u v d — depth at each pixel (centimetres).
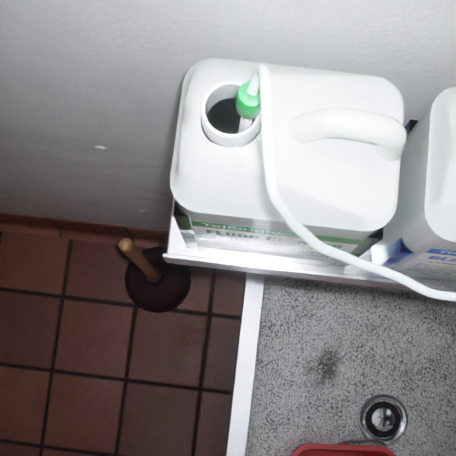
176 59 60.9
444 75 57.6
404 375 153.1
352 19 50.2
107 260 161.6
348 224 50.3
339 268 70.8
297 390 152.5
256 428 151.3
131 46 59.3
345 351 153.9
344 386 152.7
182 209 52.7
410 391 152.5
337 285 156.2
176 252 71.0
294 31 53.2
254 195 49.0
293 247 61.0
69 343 158.6
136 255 116.6
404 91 61.9
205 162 47.9
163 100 71.4
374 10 48.6
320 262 68.1
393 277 47.5
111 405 156.4
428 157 51.5
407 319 155.0
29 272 161.1
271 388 152.6
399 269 66.4
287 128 48.2
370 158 49.7
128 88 69.1
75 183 114.2
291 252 63.8
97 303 160.0
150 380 157.3
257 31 53.9
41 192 124.5
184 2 50.7
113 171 103.3
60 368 157.7
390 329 154.7
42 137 89.7
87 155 96.0
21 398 156.6
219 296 160.3
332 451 150.1
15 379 157.2
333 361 153.5
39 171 108.7
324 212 49.5
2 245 162.1
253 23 52.7
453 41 51.6
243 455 129.8
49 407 156.3
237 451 130.0
